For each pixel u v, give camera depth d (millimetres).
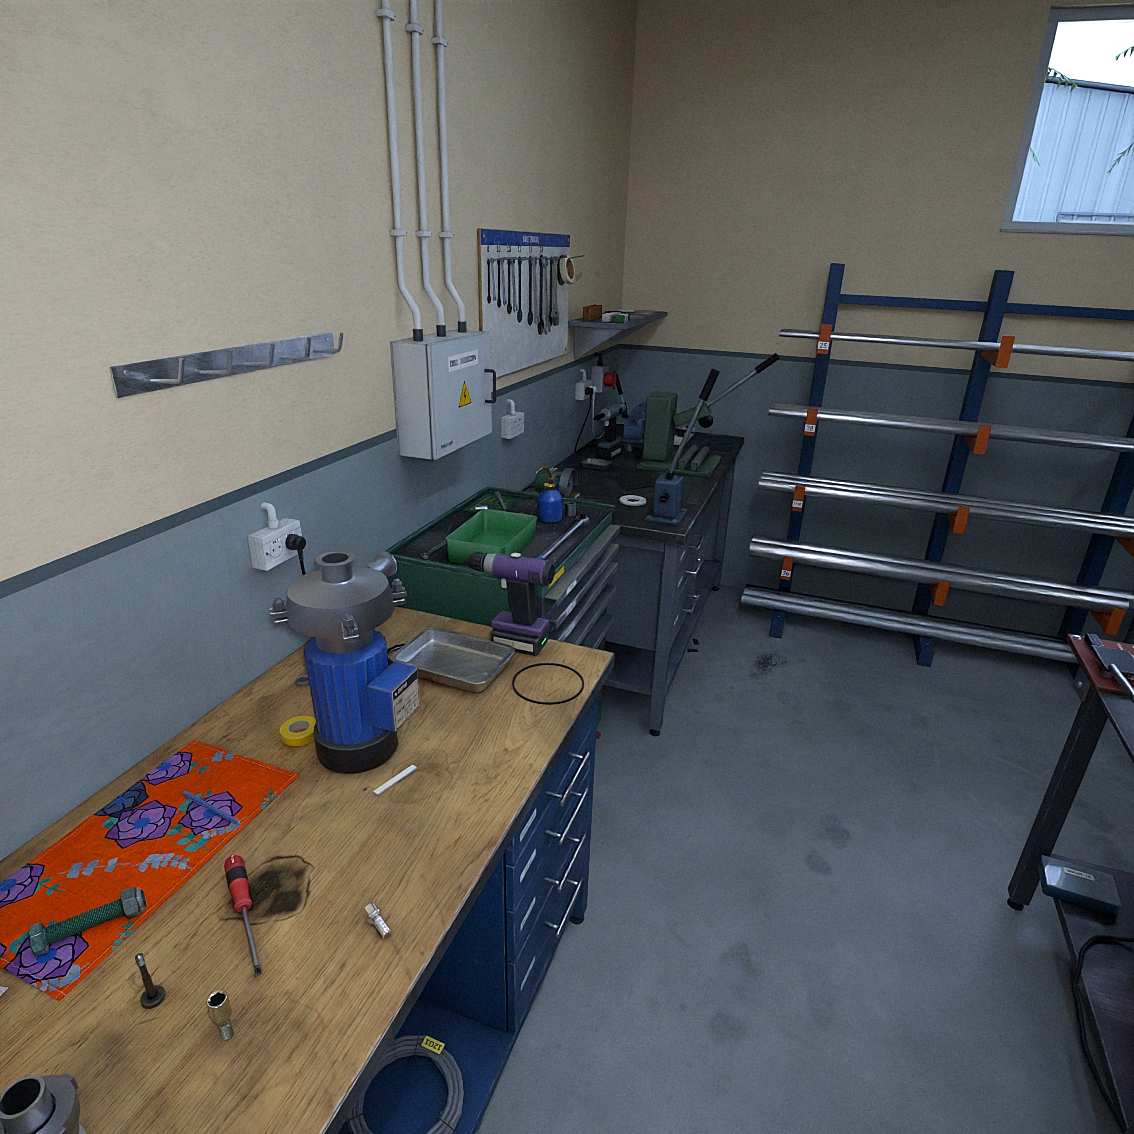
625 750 2663
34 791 1105
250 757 1294
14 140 926
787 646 3394
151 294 1157
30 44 922
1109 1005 1562
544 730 1389
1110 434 3077
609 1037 1682
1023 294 3002
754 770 2575
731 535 3880
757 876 2134
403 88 1680
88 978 893
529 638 1629
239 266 1317
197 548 1335
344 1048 826
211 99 1197
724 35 3035
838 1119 1524
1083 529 2914
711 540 3932
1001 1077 1606
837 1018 1733
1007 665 3275
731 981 1820
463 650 1649
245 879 1015
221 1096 773
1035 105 2779
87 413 1089
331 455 1662
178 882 1034
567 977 1822
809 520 3697
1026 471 3250
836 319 3299
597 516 2220
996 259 2991
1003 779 2552
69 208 1010
